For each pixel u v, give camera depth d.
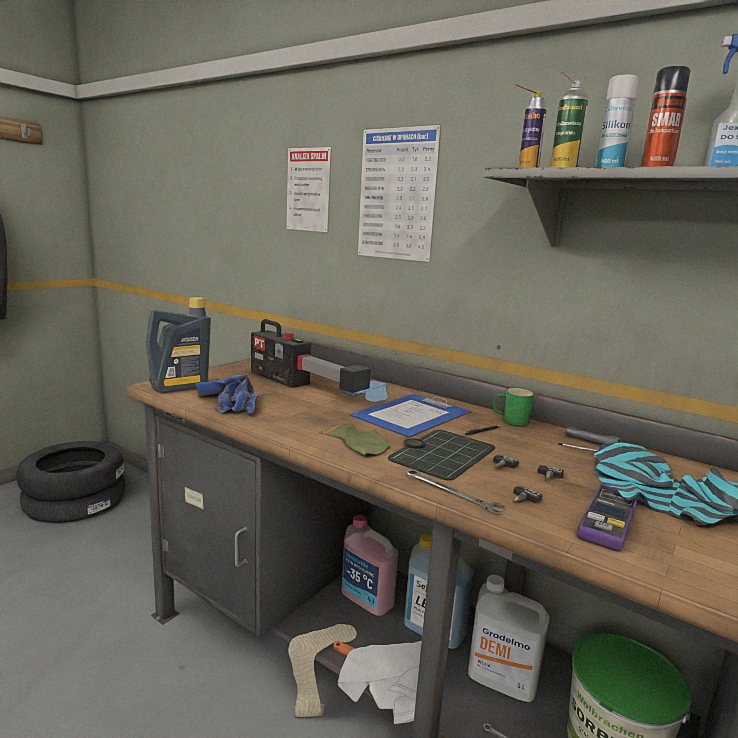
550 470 1.277
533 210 1.566
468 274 1.721
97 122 2.760
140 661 1.801
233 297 2.396
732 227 1.299
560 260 1.547
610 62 1.385
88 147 2.850
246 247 2.290
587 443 1.495
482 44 1.565
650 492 1.223
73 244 2.926
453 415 1.645
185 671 1.773
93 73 2.704
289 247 2.147
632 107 1.211
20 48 2.553
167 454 1.767
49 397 2.985
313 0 1.872
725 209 1.301
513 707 1.446
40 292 2.839
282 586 1.692
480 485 1.213
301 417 1.562
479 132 1.617
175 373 1.714
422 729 1.315
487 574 1.884
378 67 1.773
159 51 2.386
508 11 1.468
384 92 1.777
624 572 0.929
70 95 2.730
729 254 1.312
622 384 1.509
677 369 1.423
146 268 2.742
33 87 2.592
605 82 1.400
